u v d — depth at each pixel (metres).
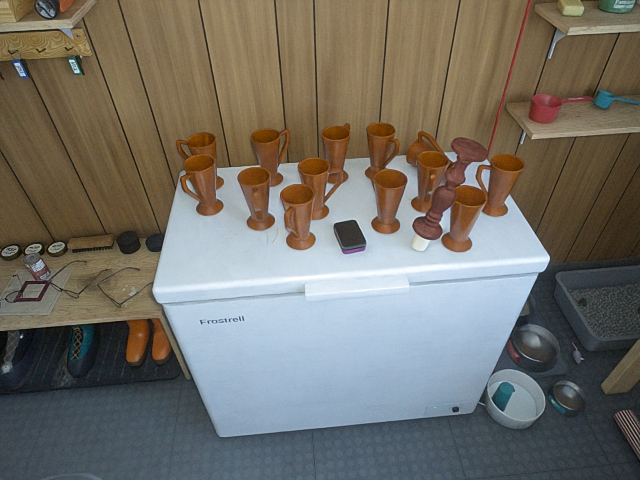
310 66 1.326
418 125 1.494
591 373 1.761
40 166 1.475
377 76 1.365
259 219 1.136
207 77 1.321
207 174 1.108
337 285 1.033
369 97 1.410
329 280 1.039
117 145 1.448
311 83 1.362
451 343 1.279
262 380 1.328
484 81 1.407
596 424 1.615
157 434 1.627
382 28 1.269
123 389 1.758
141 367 1.823
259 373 1.299
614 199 1.806
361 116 1.453
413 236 1.119
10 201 1.559
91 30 1.206
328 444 1.587
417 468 1.522
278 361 1.264
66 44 1.214
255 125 1.442
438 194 0.963
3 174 1.483
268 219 1.150
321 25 1.249
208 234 1.142
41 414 1.691
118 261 1.639
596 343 1.775
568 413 1.631
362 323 1.174
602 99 1.400
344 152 1.222
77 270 1.611
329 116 1.443
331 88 1.379
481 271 1.064
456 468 1.519
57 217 1.624
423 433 1.607
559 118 1.386
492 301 1.158
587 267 2.088
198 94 1.354
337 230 1.101
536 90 1.444
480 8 1.255
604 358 1.807
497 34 1.309
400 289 1.030
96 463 1.558
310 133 1.479
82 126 1.392
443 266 1.047
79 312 1.473
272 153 1.209
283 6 1.207
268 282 1.028
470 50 1.335
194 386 1.761
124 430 1.640
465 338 1.267
